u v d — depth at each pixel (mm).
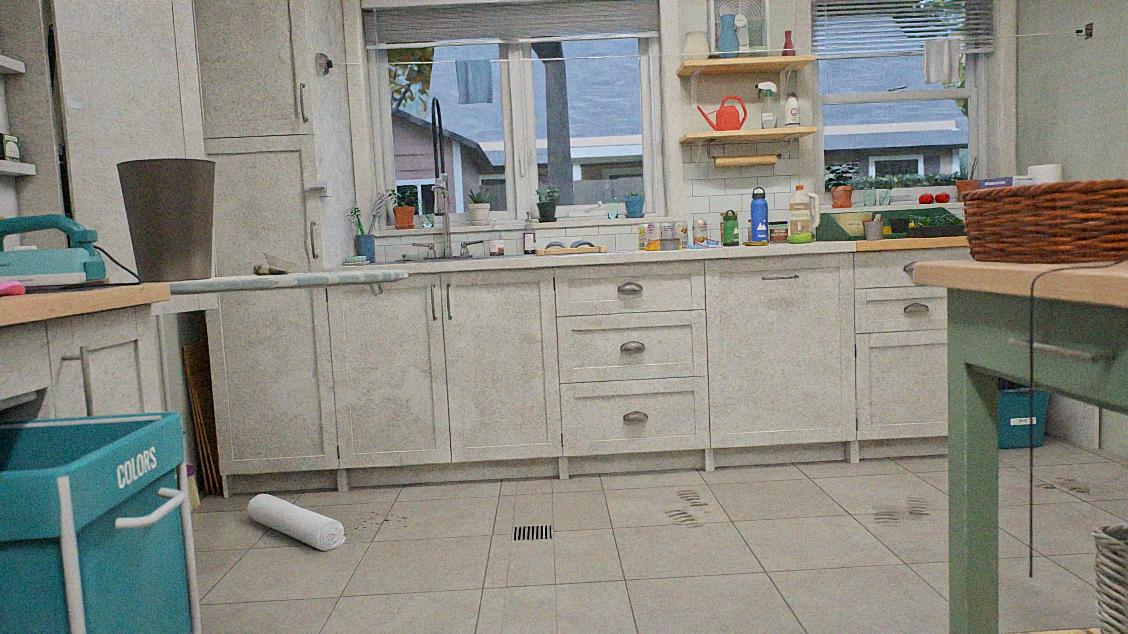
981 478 1342
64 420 1321
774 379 3153
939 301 3143
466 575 2300
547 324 3103
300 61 2993
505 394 3130
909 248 3085
